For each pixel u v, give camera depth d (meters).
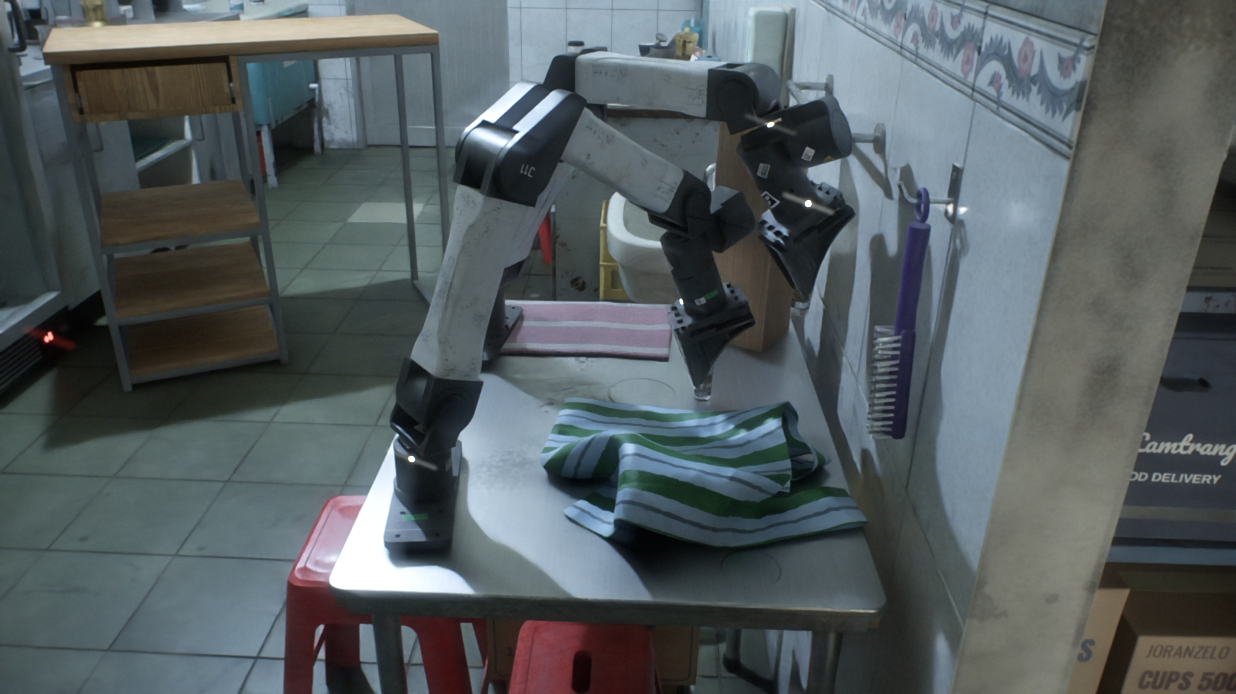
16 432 2.602
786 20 1.784
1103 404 0.699
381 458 2.507
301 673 1.428
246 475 2.425
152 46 2.497
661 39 3.435
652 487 0.955
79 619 1.936
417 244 4.041
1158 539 1.320
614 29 5.197
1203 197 0.631
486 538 0.997
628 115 2.939
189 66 2.549
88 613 1.953
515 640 1.511
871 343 1.133
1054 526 0.747
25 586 2.025
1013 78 0.715
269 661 1.838
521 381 1.320
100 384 2.862
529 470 1.116
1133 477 1.279
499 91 5.427
